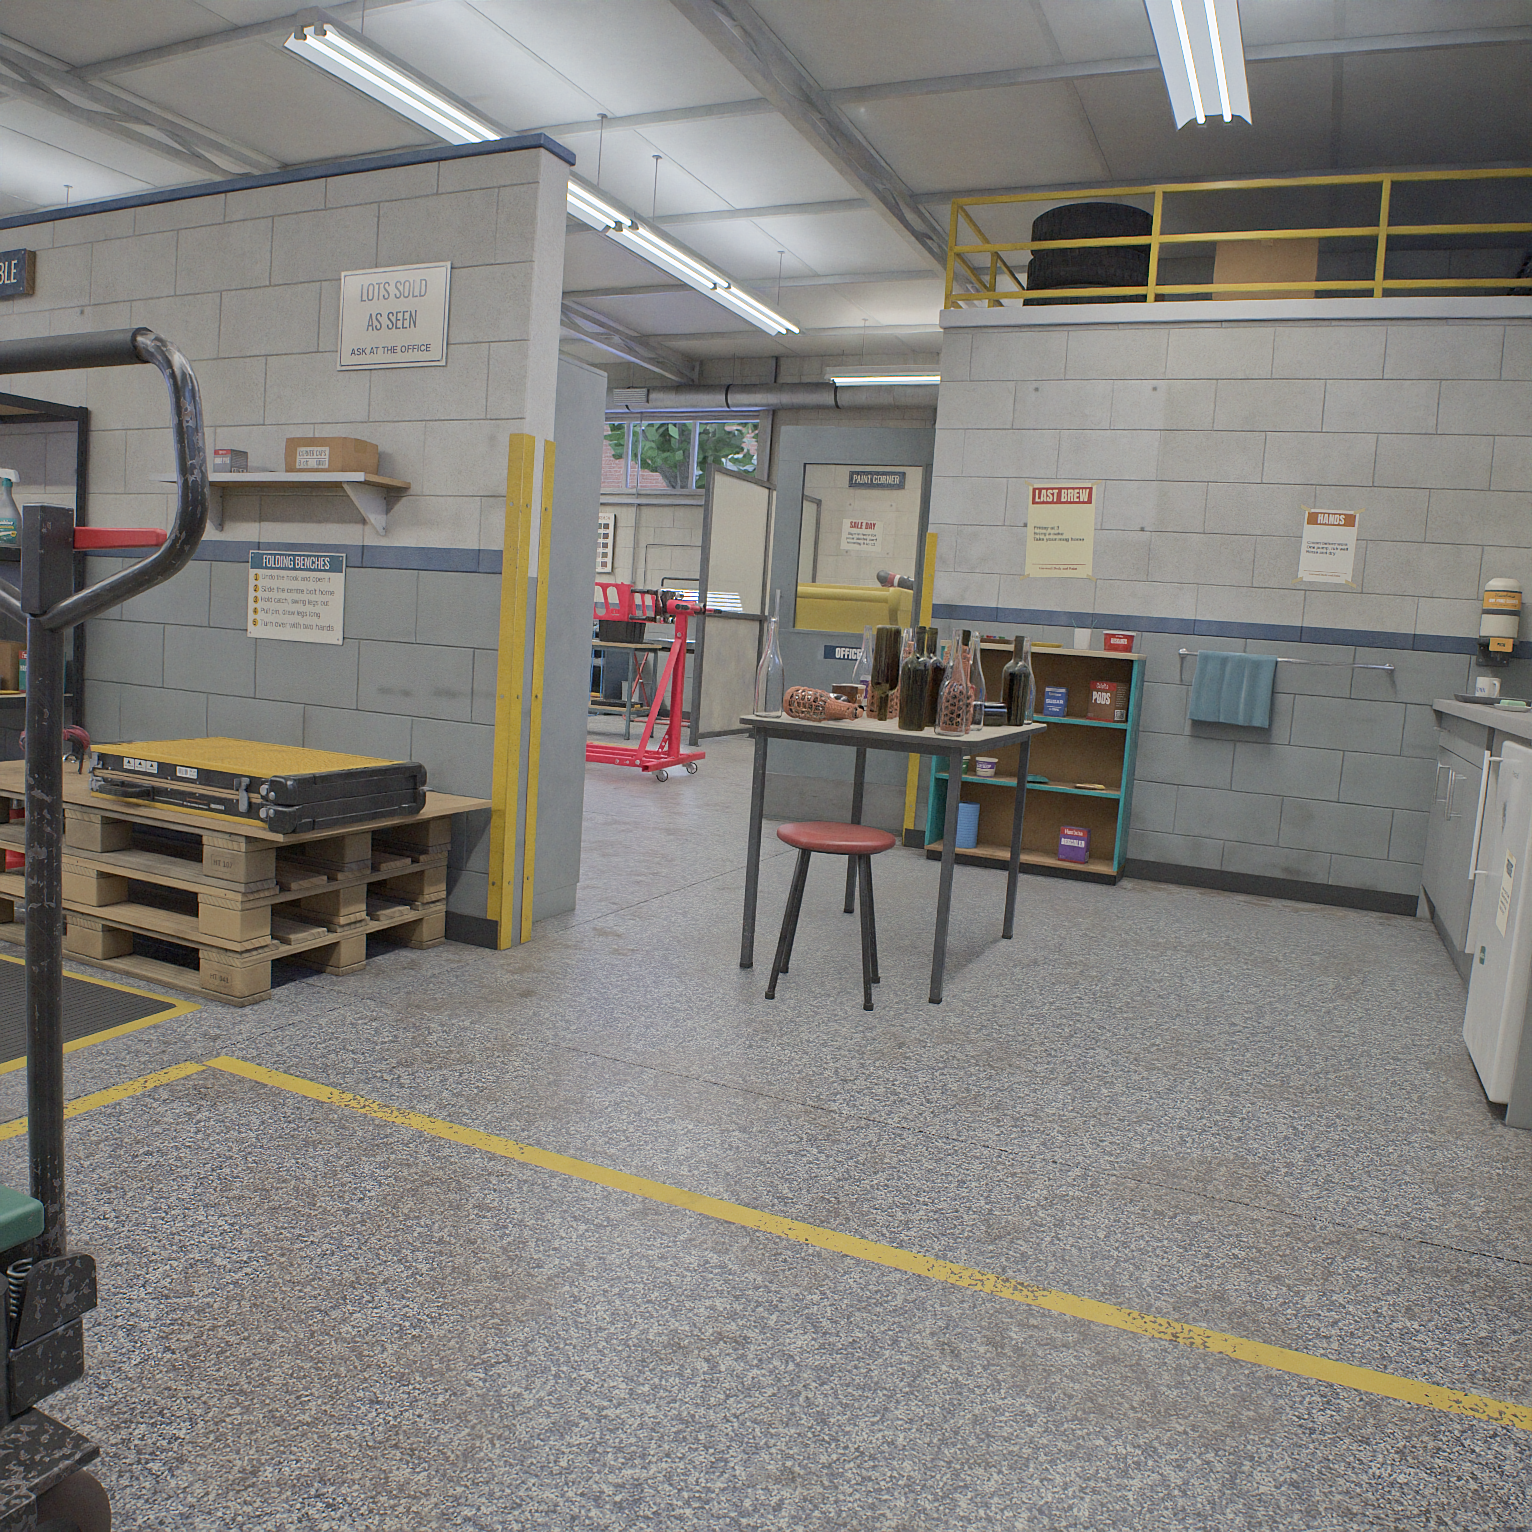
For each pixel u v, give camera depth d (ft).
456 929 11.961
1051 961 12.777
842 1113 8.338
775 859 17.474
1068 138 20.664
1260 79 17.824
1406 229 15.719
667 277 31.060
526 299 11.137
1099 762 17.899
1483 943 9.978
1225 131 19.786
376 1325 5.432
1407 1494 4.659
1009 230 25.665
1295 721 16.787
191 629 13.235
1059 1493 4.610
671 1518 4.354
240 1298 5.545
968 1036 10.152
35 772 3.565
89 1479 3.635
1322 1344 5.746
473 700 11.700
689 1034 9.743
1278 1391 5.346
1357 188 21.621
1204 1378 5.429
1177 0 12.829
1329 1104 9.027
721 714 34.400
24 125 22.497
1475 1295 6.262
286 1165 6.934
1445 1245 6.824
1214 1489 4.666
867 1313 5.838
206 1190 6.550
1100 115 19.629
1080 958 12.978
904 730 11.062
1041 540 18.062
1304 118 18.991
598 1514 4.347
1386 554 16.149
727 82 19.463
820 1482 4.605
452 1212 6.549
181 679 13.353
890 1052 9.634
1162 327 17.126
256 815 9.387
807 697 11.235
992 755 18.558
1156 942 13.922
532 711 11.837
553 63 19.122
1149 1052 10.015
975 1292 6.091
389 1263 5.973
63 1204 3.762
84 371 13.707
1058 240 17.630
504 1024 9.662
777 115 20.640
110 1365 4.947
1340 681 16.508
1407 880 16.328
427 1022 9.570
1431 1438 5.026
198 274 12.849
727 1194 7.007
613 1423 4.878
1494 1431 5.081
